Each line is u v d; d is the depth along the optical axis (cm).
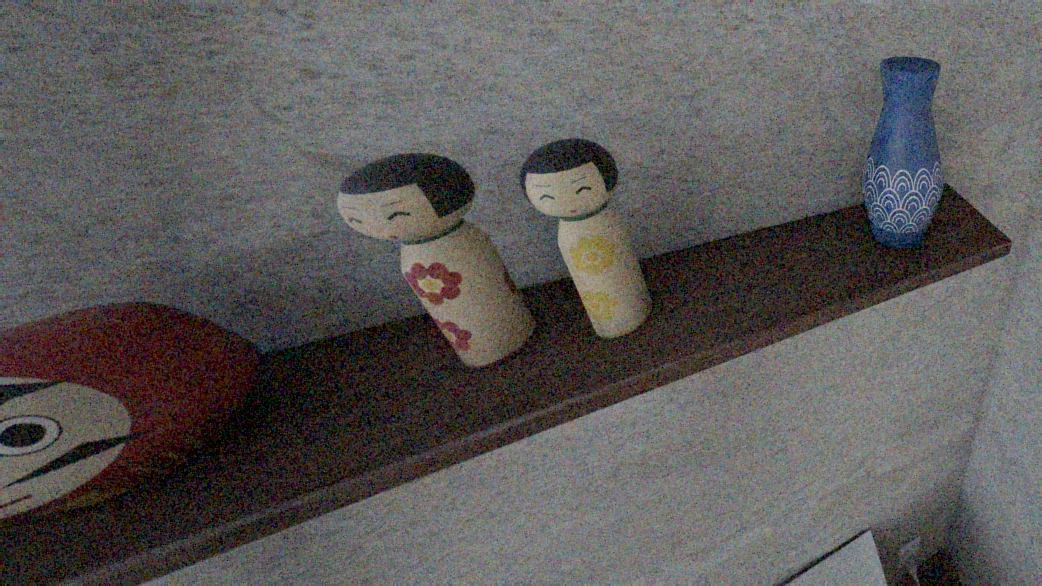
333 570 34.4
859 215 42.3
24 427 16.1
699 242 37.4
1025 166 56.2
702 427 48.3
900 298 55.8
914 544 103.0
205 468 20.1
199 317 21.0
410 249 21.4
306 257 25.0
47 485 16.6
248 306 24.7
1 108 18.0
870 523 85.2
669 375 26.2
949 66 42.3
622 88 29.1
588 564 49.3
